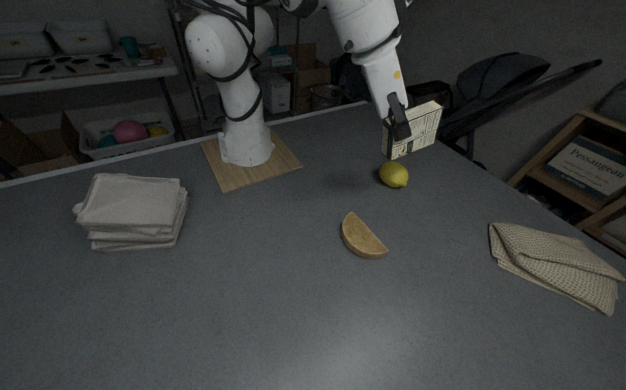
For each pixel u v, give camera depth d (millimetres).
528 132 1565
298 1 318
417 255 568
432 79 1988
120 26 1581
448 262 561
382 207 667
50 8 1381
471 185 764
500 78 1179
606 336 473
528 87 1072
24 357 381
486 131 1774
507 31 1486
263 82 2183
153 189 507
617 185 1109
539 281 542
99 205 431
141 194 487
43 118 1692
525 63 1153
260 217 610
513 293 520
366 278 518
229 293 474
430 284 520
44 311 427
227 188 658
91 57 1386
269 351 412
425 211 669
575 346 456
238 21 464
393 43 320
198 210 610
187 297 462
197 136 2162
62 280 466
